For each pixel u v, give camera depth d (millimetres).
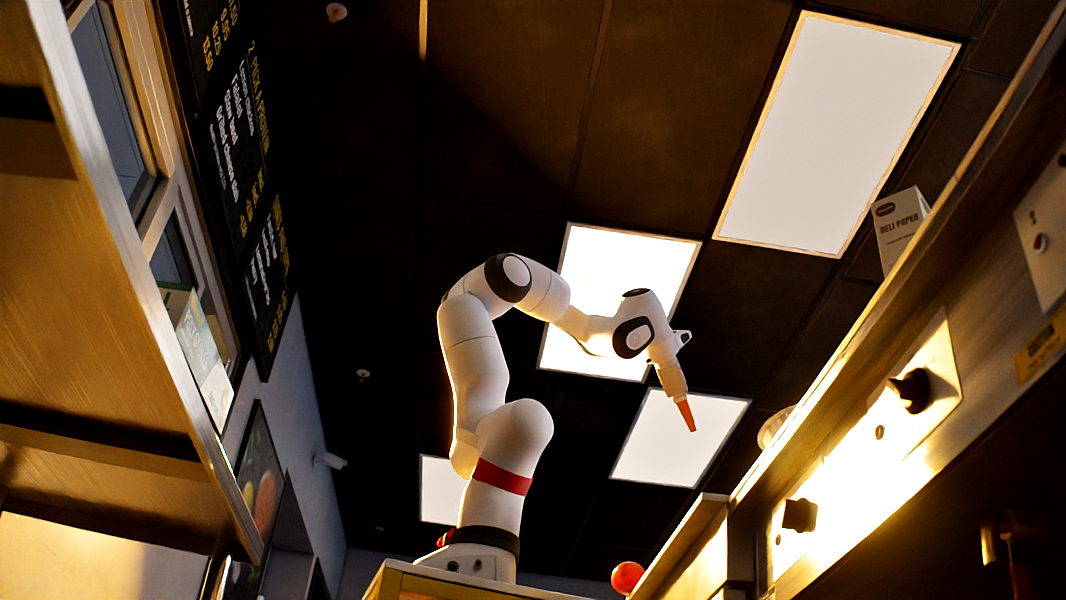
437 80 3177
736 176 3385
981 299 780
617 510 6082
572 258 3896
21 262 947
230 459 3539
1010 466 790
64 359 1124
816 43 2832
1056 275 657
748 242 3672
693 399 4746
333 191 3726
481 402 1665
